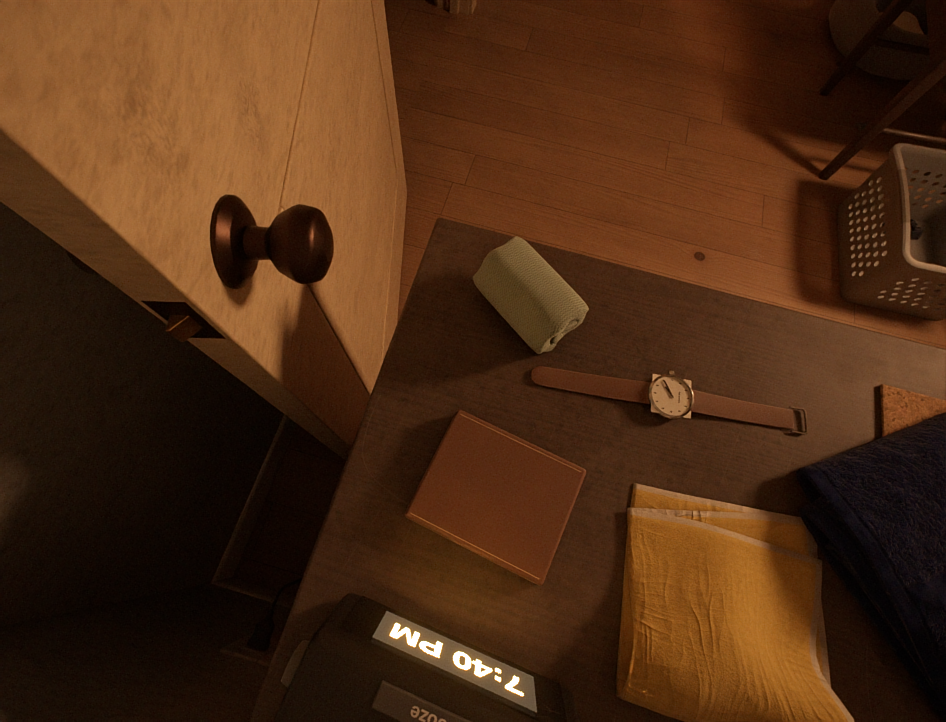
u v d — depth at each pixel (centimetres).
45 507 55.2
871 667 34.8
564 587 35.7
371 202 86.8
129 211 22.9
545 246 46.4
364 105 77.9
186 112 27.5
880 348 44.0
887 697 34.2
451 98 162.7
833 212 152.4
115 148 21.9
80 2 20.0
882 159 161.2
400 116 158.9
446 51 170.7
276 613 91.9
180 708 47.3
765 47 178.6
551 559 34.8
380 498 37.4
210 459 86.7
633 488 38.4
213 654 62.8
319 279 33.8
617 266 45.9
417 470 38.3
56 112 18.8
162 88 25.3
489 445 37.6
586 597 35.5
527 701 29.0
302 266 31.9
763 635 33.7
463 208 146.6
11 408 48.1
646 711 33.1
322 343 57.3
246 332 36.2
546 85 166.9
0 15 16.7
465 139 156.5
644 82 169.5
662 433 40.2
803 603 35.3
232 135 33.1
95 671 49.9
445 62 168.8
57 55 18.9
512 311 39.5
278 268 32.7
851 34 169.0
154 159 24.7
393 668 27.9
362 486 37.7
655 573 35.4
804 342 43.9
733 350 43.3
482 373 41.4
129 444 65.4
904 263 119.6
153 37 24.5
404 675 27.7
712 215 149.9
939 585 33.6
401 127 157.2
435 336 42.5
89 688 46.4
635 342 43.1
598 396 41.2
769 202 152.8
